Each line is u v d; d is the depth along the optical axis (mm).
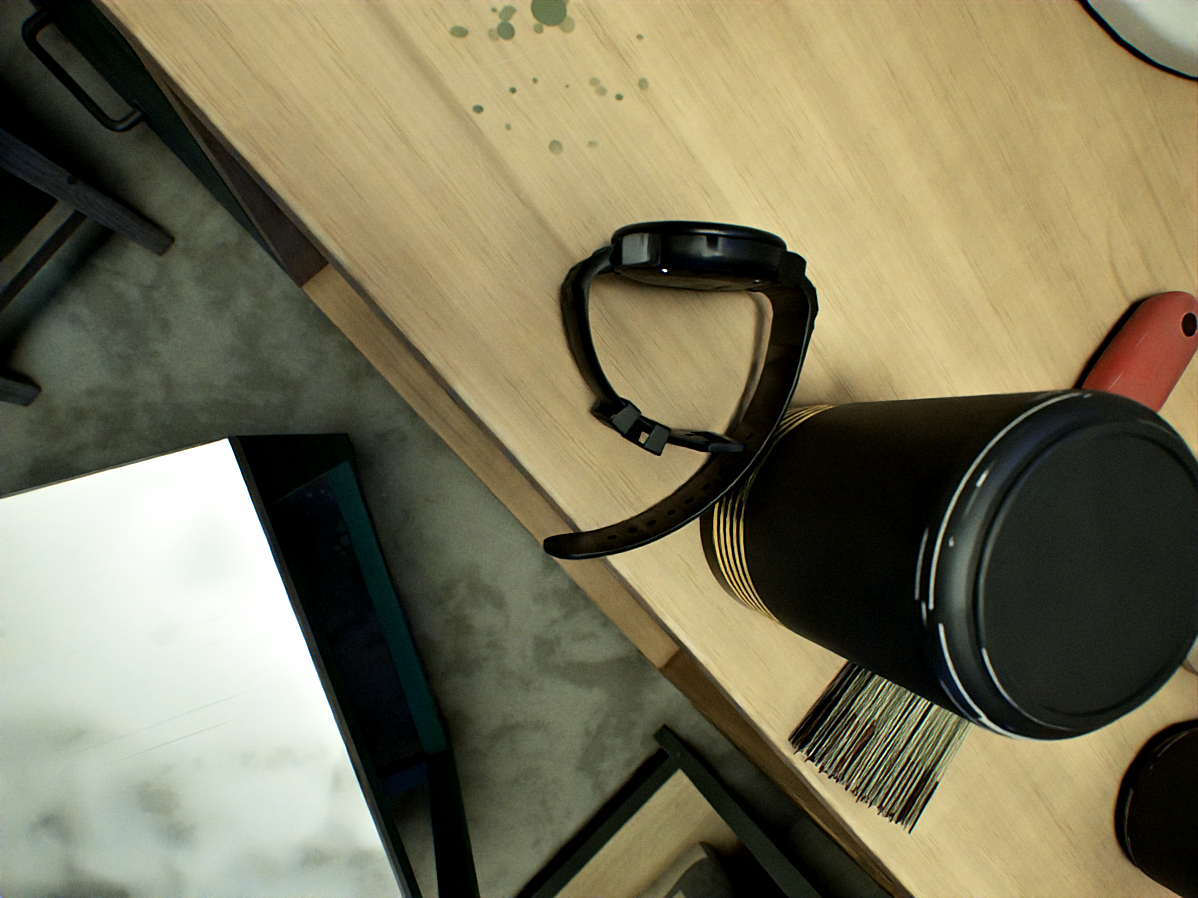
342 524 1023
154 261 911
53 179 655
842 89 206
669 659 1089
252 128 164
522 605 1118
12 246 867
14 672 280
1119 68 233
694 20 190
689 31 190
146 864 304
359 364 1000
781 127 202
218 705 304
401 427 1028
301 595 337
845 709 224
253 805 314
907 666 134
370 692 1068
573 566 1024
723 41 194
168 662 296
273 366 968
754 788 1294
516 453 194
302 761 317
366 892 334
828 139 206
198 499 290
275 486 351
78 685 287
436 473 1051
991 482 117
